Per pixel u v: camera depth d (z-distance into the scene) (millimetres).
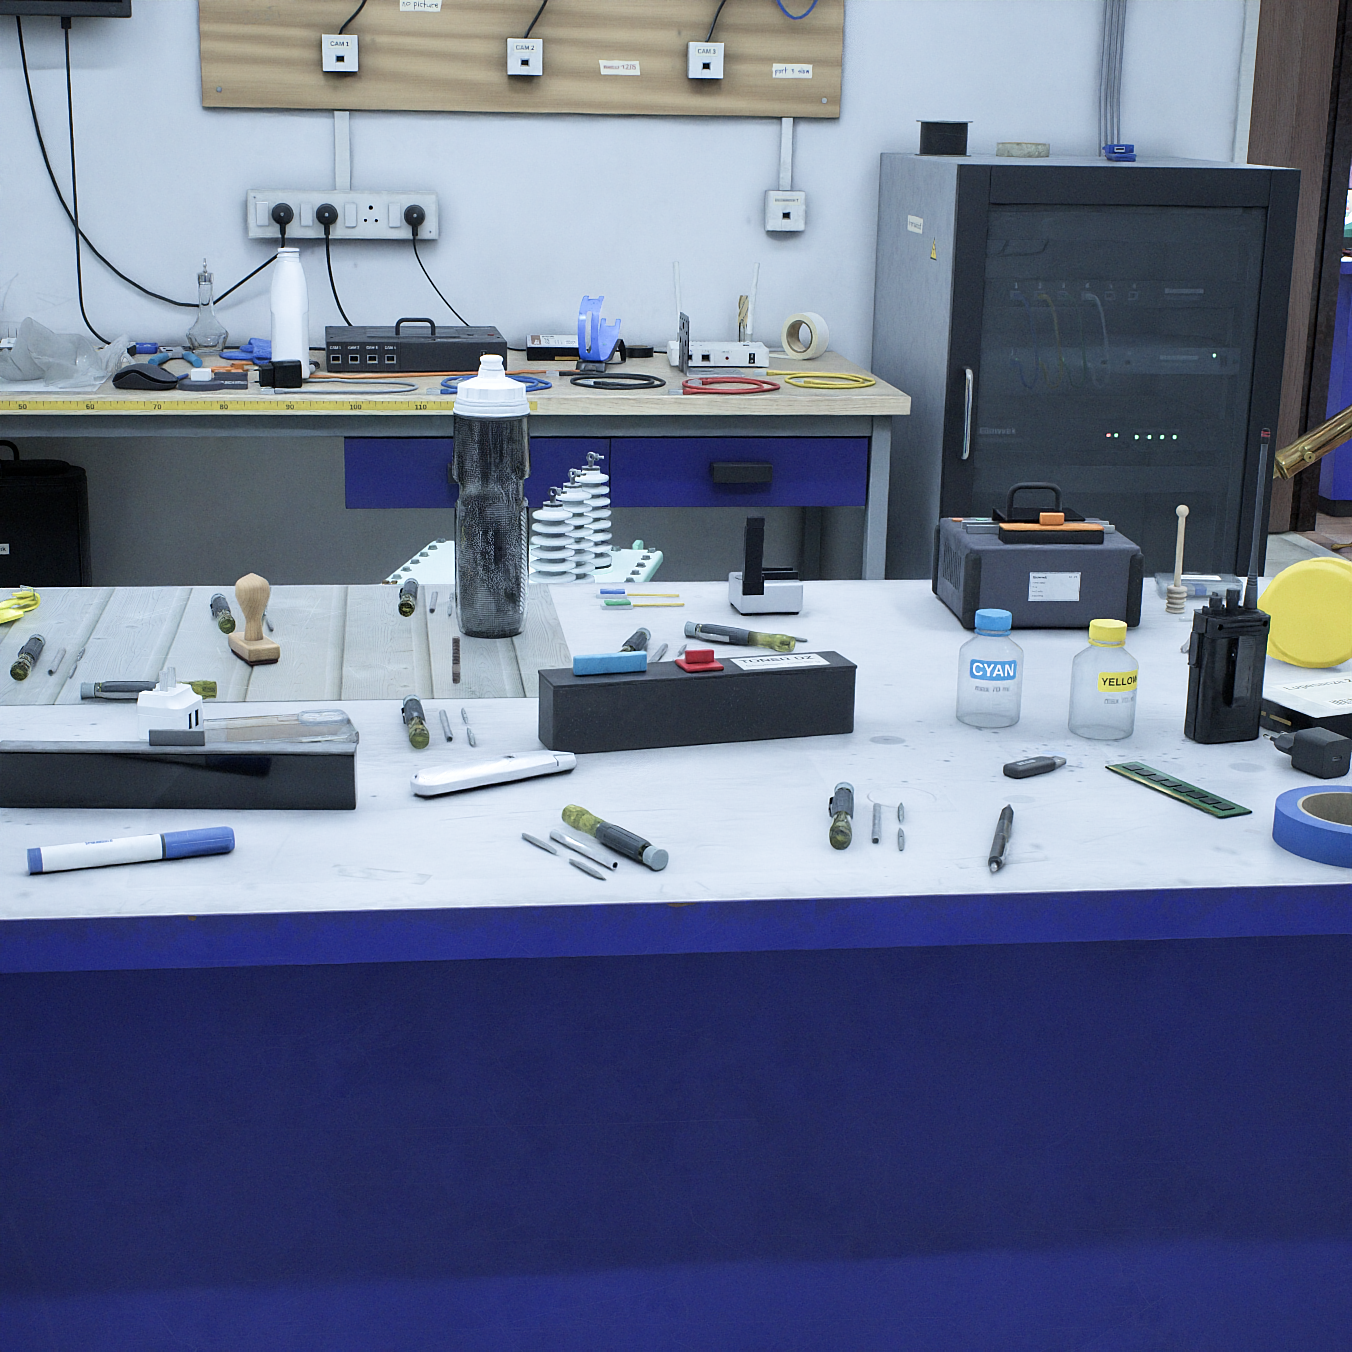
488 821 1564
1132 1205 1619
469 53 3837
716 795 1631
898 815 1583
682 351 3703
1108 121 4021
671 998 1531
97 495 3977
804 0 3882
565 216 3948
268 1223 1539
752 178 3970
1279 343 3568
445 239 3933
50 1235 1521
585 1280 1580
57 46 3770
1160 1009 1579
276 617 2139
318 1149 1528
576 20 3844
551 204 3939
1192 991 1579
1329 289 6451
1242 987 1583
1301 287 6387
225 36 3781
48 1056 1487
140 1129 1509
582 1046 1532
